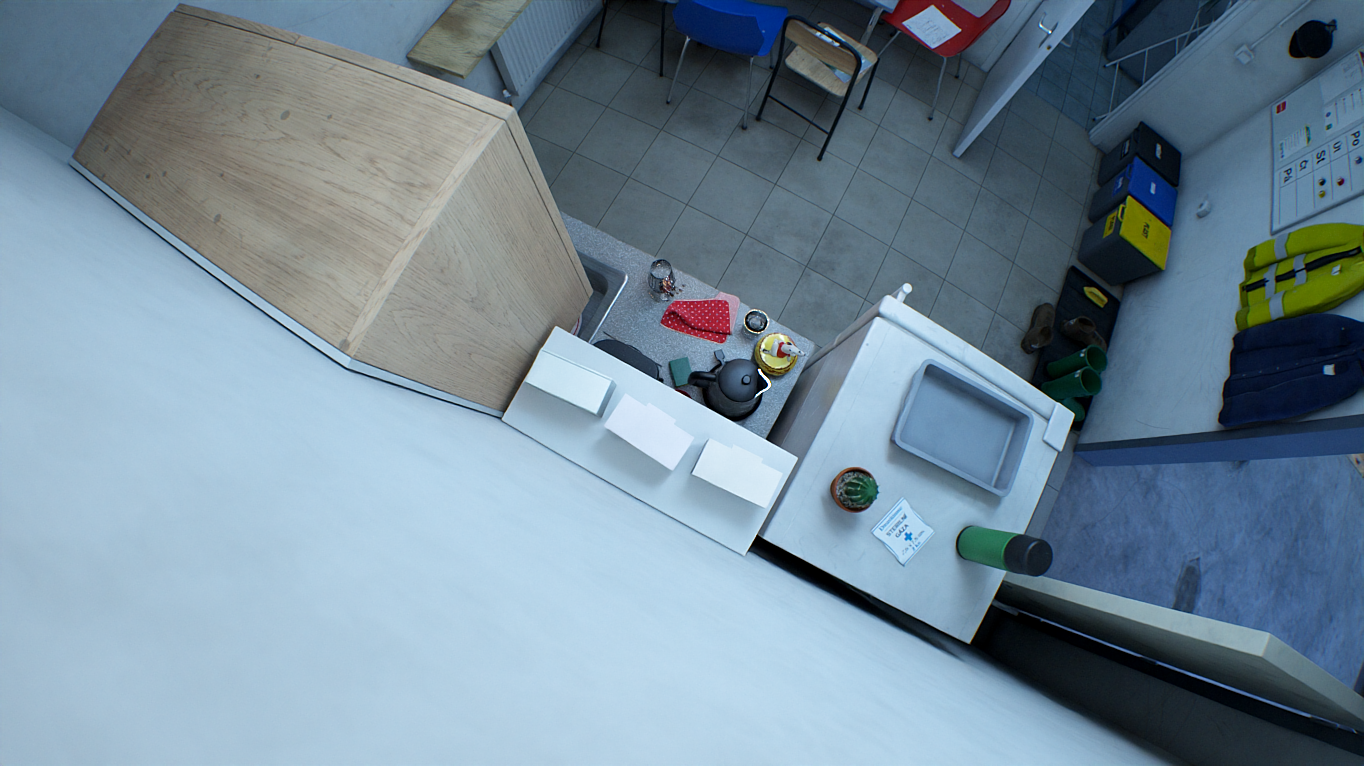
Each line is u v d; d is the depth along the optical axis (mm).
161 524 104
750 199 2732
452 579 194
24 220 208
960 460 1146
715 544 938
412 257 523
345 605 132
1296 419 1248
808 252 2701
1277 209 1549
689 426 1013
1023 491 1141
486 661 149
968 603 1116
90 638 61
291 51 556
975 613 1113
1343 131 1164
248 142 541
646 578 385
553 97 2807
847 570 1127
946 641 1638
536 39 2375
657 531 690
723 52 2835
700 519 995
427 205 527
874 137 2773
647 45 2843
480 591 199
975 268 2692
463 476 378
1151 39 2486
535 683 153
